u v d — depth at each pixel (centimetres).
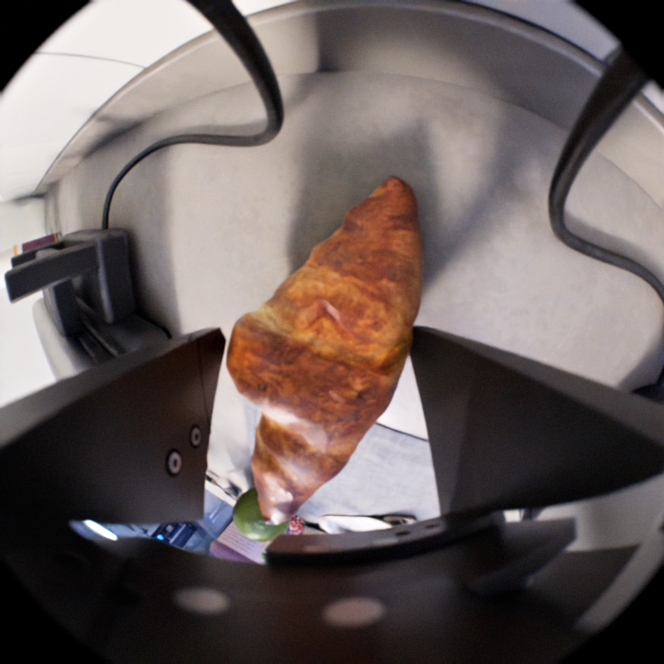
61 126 6.0
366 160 9.3
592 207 5.9
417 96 7.1
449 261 10.0
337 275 7.7
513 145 6.6
